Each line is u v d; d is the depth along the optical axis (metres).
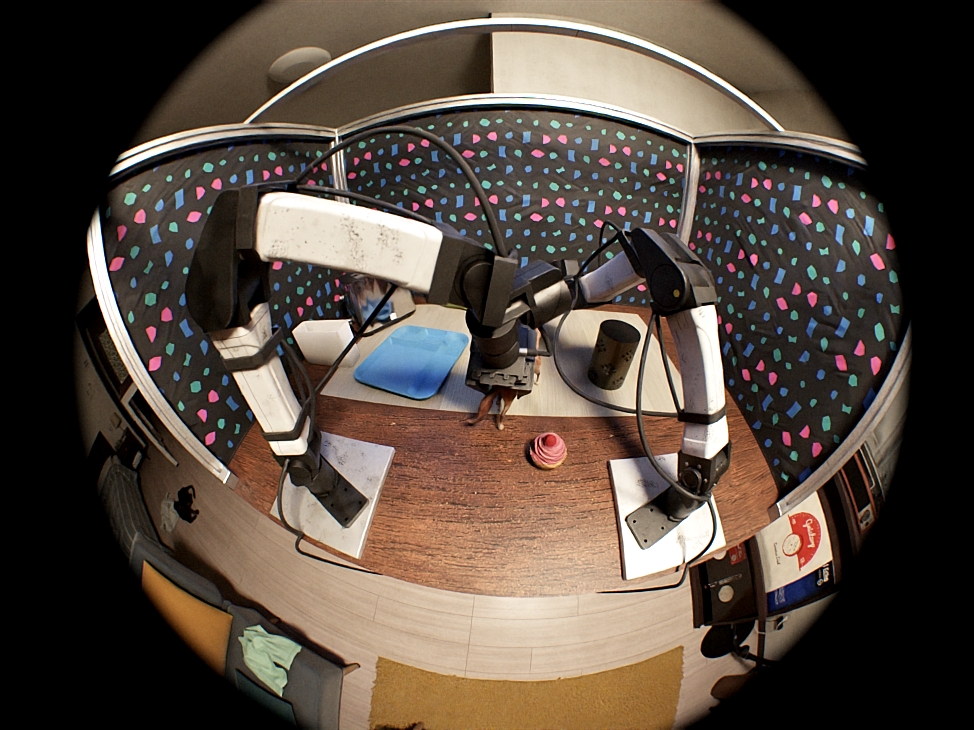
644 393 0.531
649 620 0.470
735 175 0.331
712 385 0.218
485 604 0.672
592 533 0.299
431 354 0.668
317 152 0.510
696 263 0.249
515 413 0.506
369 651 0.397
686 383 0.256
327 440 0.422
